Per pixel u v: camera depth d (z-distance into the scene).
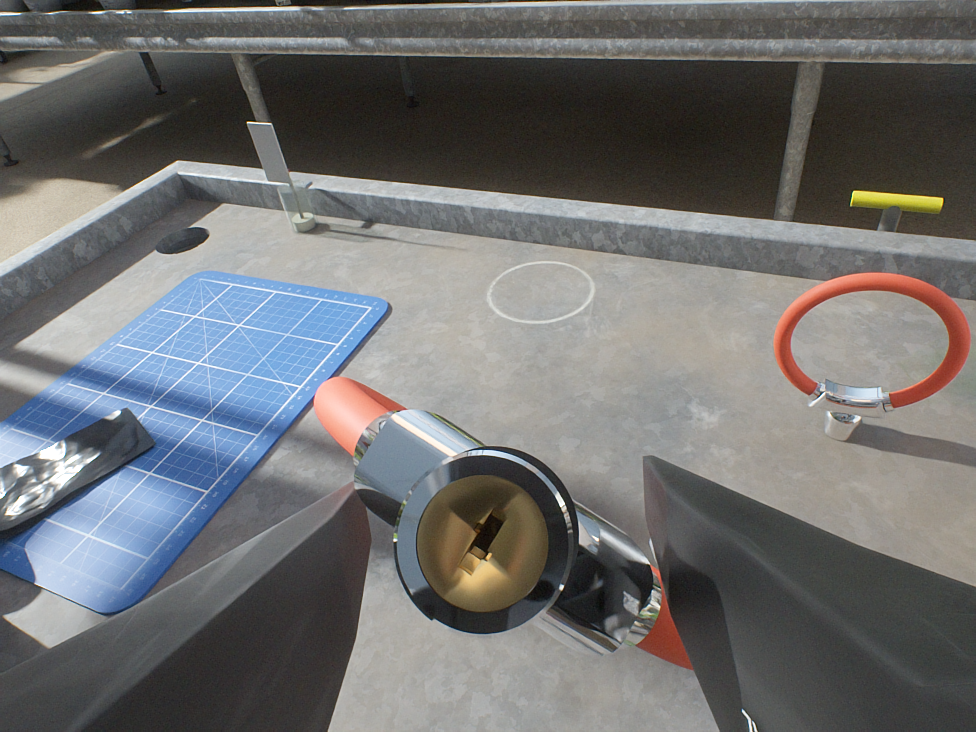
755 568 0.059
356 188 0.661
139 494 0.417
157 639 0.055
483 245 0.612
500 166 2.439
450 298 0.551
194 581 0.066
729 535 0.065
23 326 0.592
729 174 2.191
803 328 0.473
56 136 3.297
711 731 0.280
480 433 0.428
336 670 0.081
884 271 0.489
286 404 0.467
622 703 0.293
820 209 1.957
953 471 0.366
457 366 0.483
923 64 2.749
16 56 4.851
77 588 0.368
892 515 0.349
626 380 0.452
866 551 0.058
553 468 0.399
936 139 2.219
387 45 1.795
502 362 0.481
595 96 2.889
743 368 0.448
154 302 0.599
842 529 0.346
